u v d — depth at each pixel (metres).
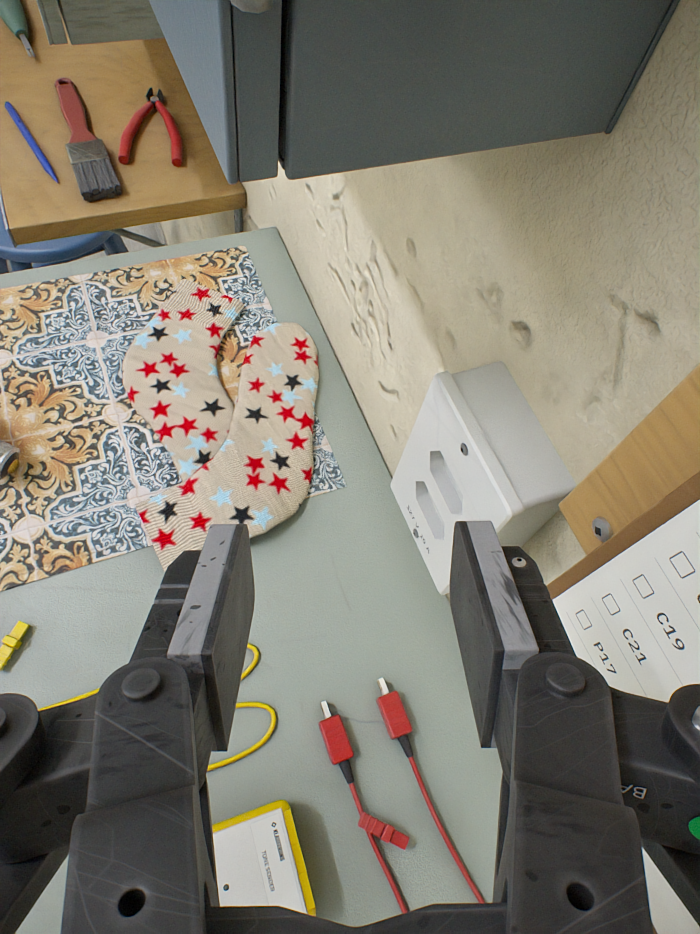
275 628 0.419
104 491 0.449
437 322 0.347
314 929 0.061
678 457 0.190
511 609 0.099
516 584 0.111
